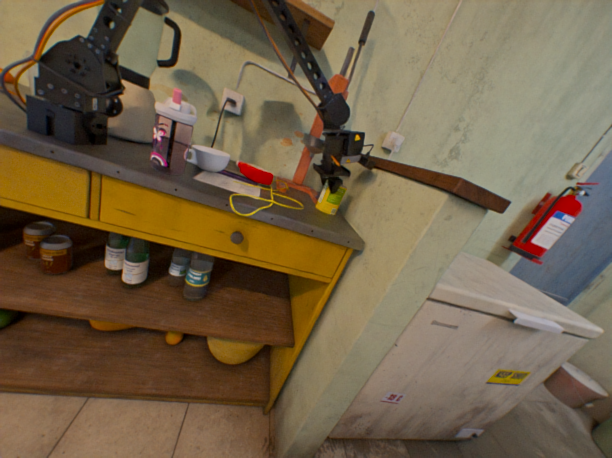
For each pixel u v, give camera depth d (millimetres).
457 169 1127
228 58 805
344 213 840
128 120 586
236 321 779
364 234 659
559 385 1739
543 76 1000
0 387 642
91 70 411
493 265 1226
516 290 894
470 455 1074
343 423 847
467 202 434
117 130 582
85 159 425
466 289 660
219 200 496
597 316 1828
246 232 554
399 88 931
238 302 862
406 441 1020
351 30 826
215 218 528
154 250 948
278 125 920
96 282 710
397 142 958
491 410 995
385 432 929
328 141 630
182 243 545
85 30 721
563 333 833
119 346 839
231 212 528
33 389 664
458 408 939
